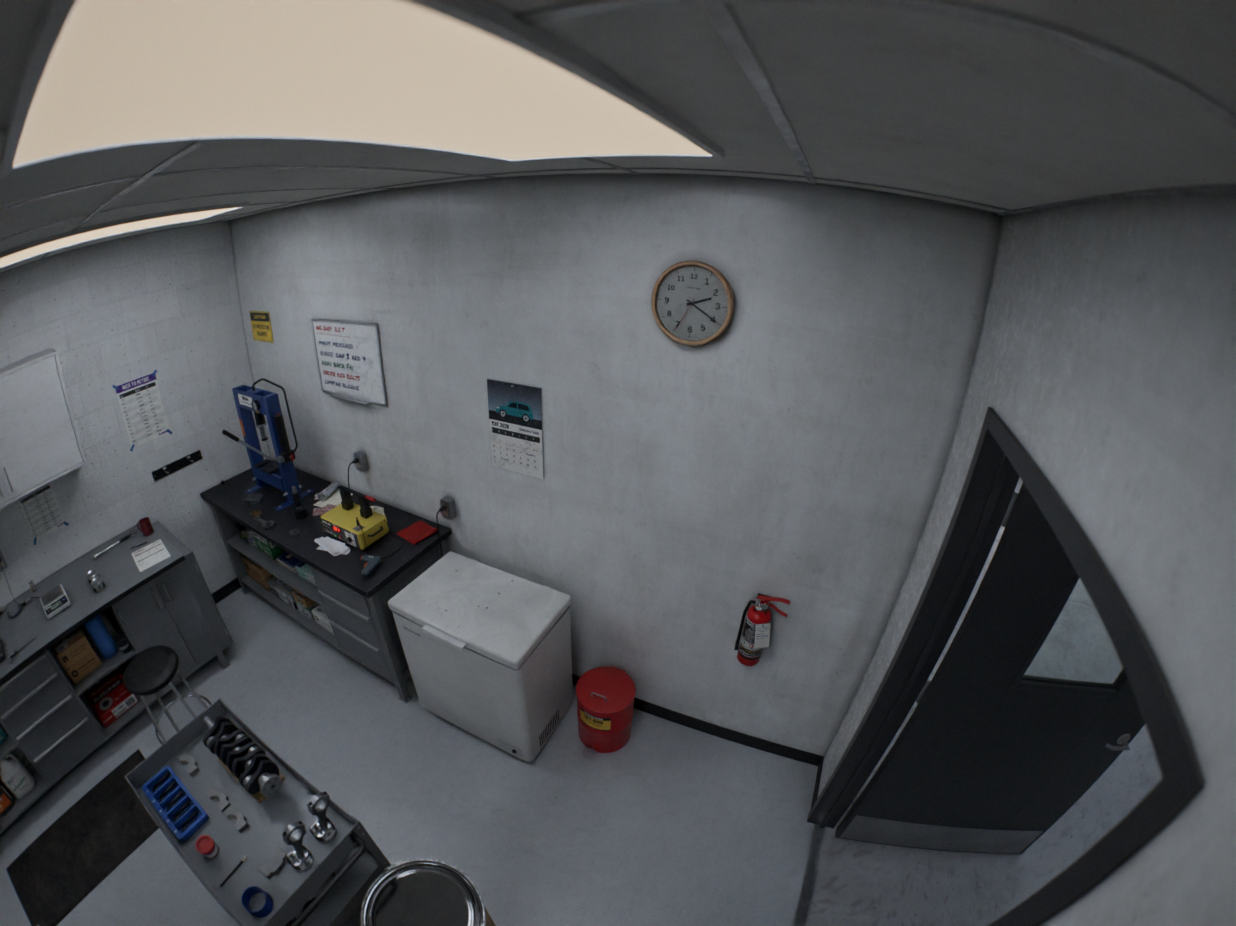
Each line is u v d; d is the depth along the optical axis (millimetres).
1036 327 960
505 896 1760
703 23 366
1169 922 158
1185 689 316
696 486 2065
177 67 270
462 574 2516
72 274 1779
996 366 1223
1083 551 619
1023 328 1043
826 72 450
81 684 1705
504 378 2244
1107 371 632
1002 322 1205
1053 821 1590
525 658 2090
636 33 401
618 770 2411
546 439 2280
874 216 1417
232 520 3122
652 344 1904
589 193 1760
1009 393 1099
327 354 2696
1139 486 507
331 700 2606
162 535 2479
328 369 2742
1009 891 1573
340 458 3034
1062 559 1196
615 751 2518
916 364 1540
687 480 2071
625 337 1936
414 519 2853
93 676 1784
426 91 534
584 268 1889
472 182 1923
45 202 554
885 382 1607
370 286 2370
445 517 2716
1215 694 263
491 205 1933
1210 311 358
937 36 295
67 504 2000
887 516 1779
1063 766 1461
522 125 788
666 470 2093
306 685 2670
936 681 1506
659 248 1746
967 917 1518
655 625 2459
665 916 1720
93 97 238
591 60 480
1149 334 507
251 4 216
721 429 1925
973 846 1794
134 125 368
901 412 1621
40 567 1818
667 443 2043
